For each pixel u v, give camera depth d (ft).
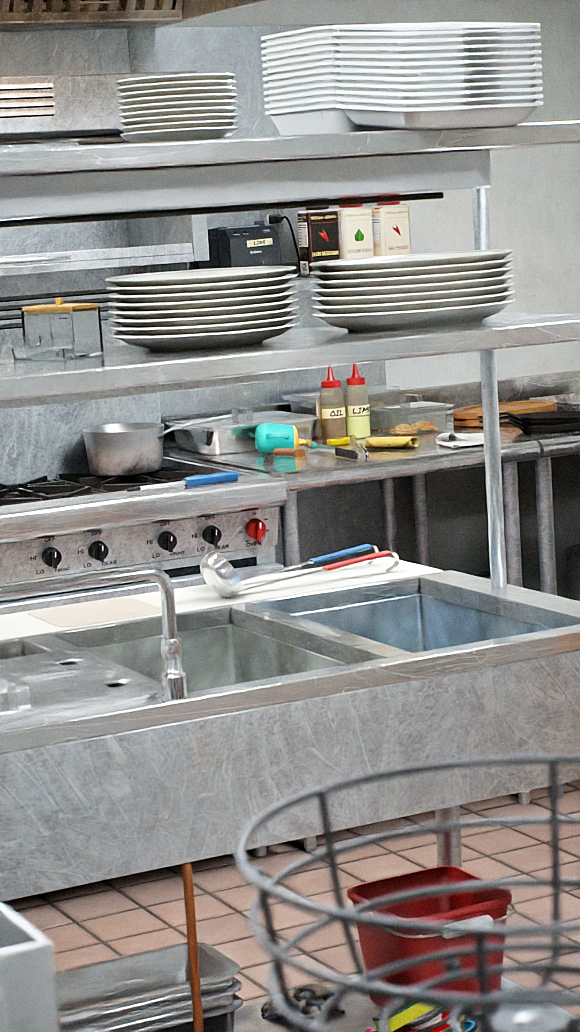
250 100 18.461
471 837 16.912
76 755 9.061
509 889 15.621
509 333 9.967
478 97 9.624
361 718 9.674
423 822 17.406
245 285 9.528
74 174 9.305
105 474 17.169
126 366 9.118
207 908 15.615
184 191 9.546
